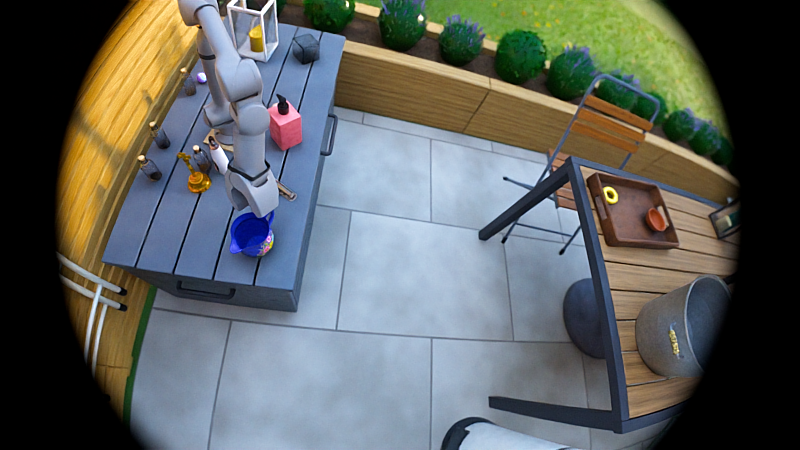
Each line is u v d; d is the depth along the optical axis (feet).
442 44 5.424
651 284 2.999
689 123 6.471
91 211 2.455
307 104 3.592
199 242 2.622
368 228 5.096
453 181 5.995
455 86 5.493
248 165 2.060
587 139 6.504
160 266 2.445
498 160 6.565
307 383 3.909
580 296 5.393
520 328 5.022
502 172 6.443
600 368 5.069
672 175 7.403
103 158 2.527
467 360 4.576
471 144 6.561
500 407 4.052
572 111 5.900
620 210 3.306
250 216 2.505
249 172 2.091
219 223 2.742
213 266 2.572
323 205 5.070
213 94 2.533
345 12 4.894
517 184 5.780
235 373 3.729
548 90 6.250
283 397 3.761
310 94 3.671
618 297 2.802
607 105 4.100
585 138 6.481
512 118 6.124
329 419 3.787
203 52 2.102
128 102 2.751
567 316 5.217
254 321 4.067
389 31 5.061
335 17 4.853
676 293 2.461
